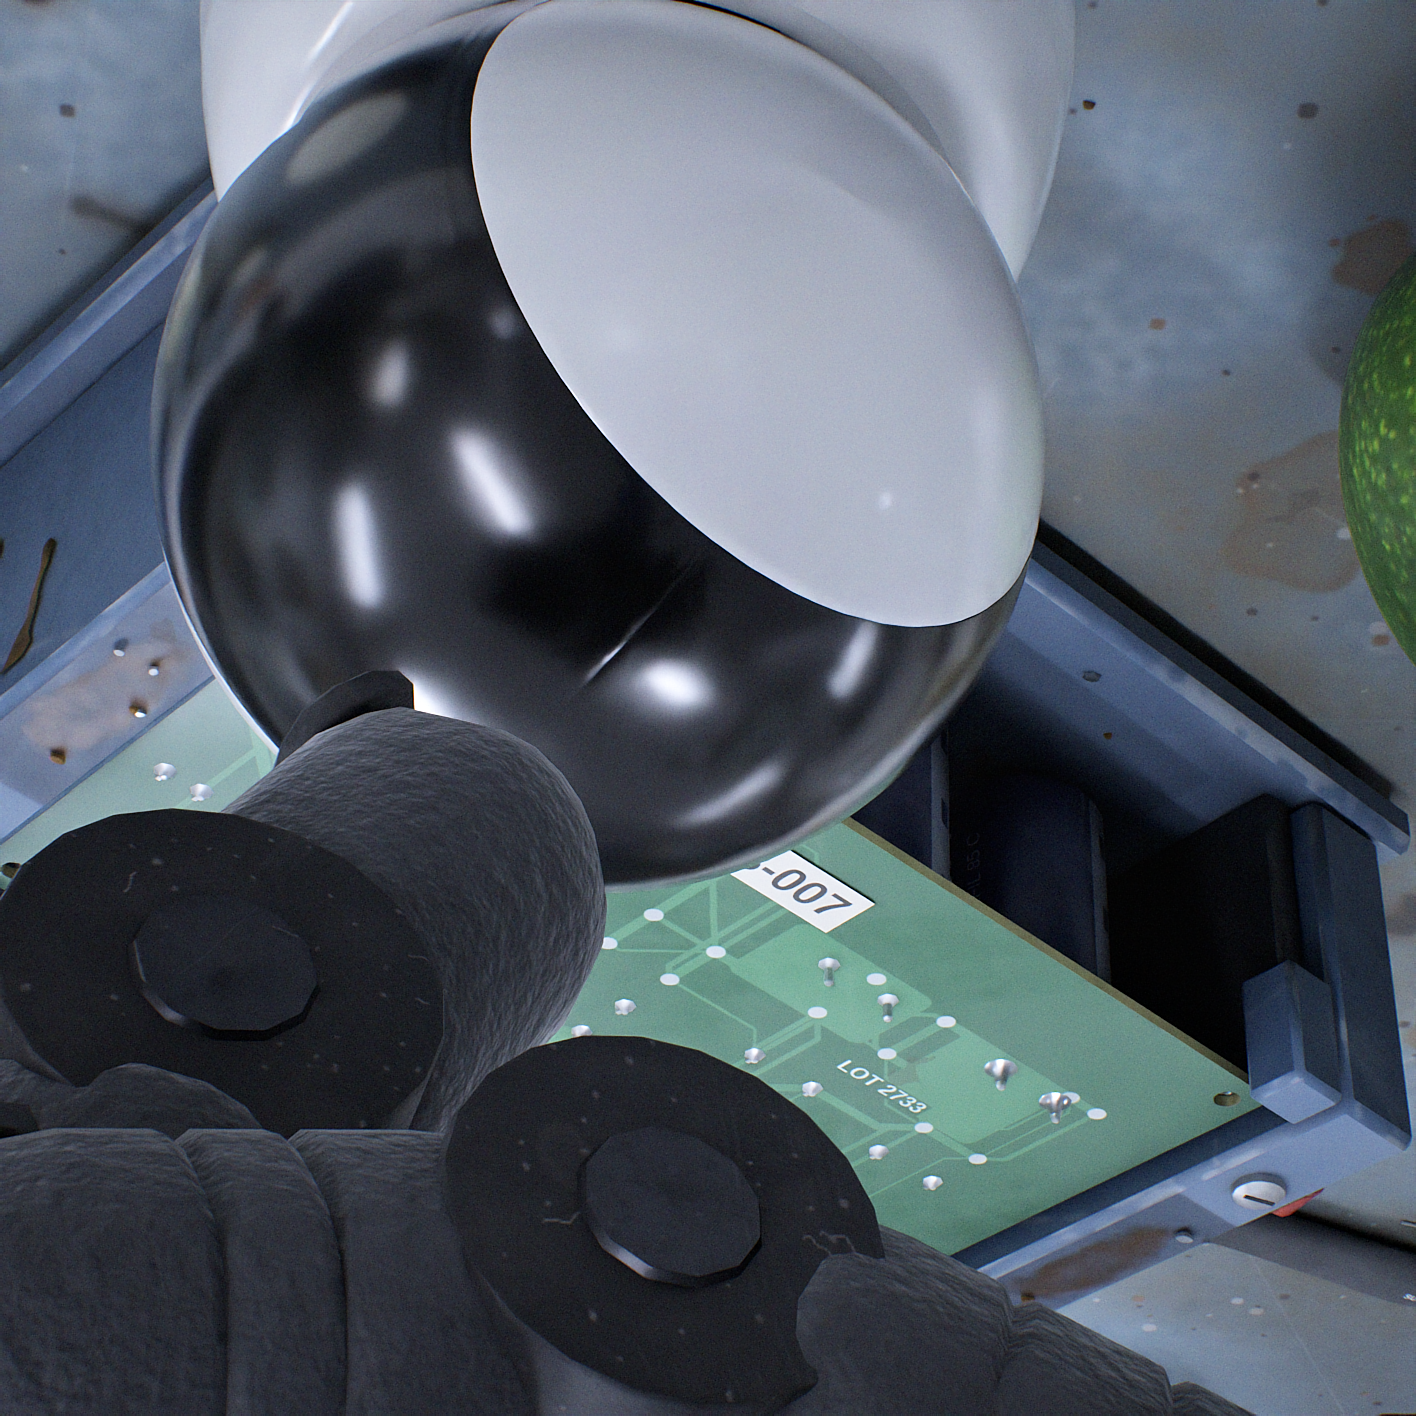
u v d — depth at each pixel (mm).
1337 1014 382
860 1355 135
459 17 230
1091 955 383
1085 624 382
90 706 326
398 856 170
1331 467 374
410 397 208
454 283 209
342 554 212
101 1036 153
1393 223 345
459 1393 131
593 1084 142
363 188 214
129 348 353
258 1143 136
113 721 327
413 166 214
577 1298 132
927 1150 392
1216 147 338
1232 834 405
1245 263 350
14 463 364
